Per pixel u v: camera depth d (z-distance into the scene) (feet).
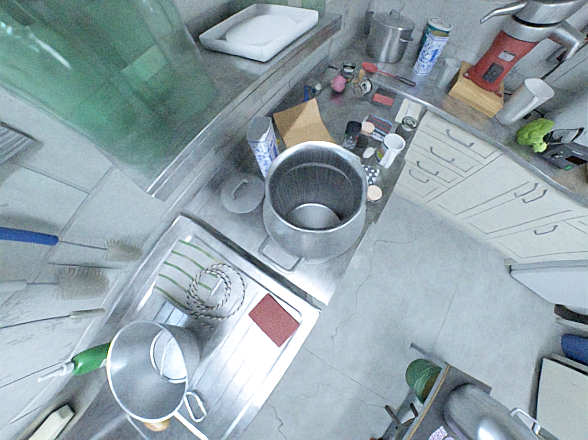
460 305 4.078
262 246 0.965
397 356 3.837
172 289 1.751
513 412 1.622
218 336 1.606
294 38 0.932
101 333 1.462
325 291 1.673
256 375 1.488
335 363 3.880
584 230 2.127
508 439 1.496
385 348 3.914
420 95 2.404
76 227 0.983
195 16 0.927
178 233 1.882
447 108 2.311
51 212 0.812
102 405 1.523
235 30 0.982
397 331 4.014
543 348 3.457
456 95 2.341
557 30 1.406
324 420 3.481
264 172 1.972
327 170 1.262
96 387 1.418
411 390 3.561
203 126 0.754
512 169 2.326
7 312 0.797
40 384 1.122
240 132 1.977
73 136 0.760
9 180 0.620
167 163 0.700
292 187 1.470
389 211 4.970
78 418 1.323
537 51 1.925
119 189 1.155
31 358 0.992
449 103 2.346
